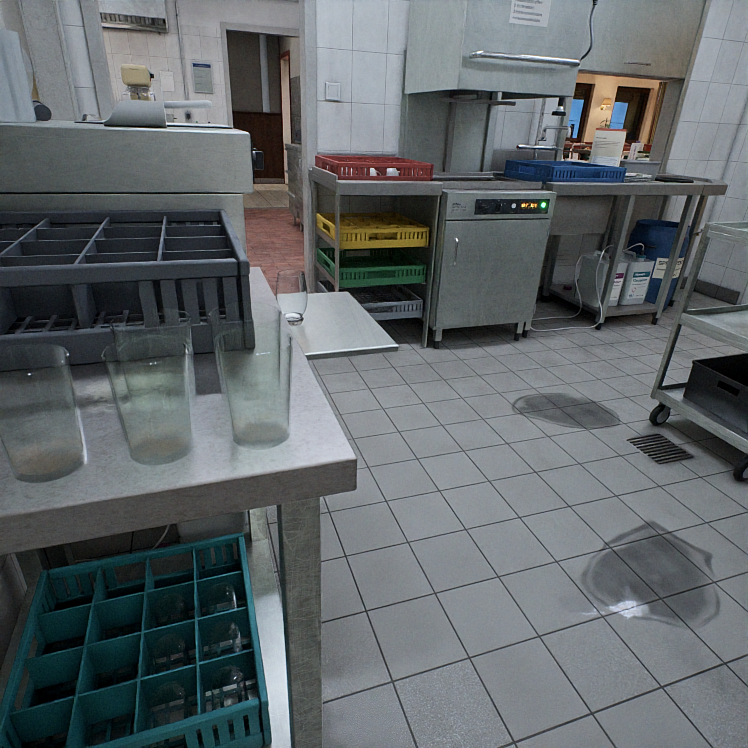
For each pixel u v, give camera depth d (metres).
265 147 9.679
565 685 1.197
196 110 6.486
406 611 1.361
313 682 0.638
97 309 0.695
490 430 2.190
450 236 2.634
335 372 2.634
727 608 1.411
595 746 1.081
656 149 3.753
